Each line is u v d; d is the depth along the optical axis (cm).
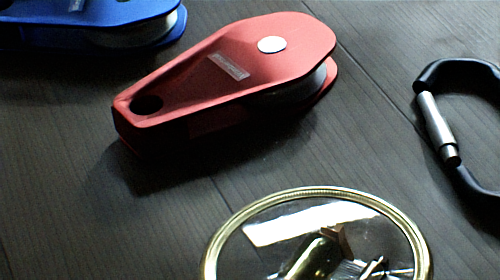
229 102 52.6
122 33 59.7
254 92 53.0
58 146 53.6
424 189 50.3
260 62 55.1
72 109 56.0
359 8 63.2
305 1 64.0
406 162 51.9
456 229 48.1
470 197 48.5
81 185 51.1
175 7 59.8
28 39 61.1
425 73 56.0
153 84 53.8
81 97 56.9
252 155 52.6
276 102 55.1
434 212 49.0
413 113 55.0
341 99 56.1
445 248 47.1
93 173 51.8
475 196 48.4
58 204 50.0
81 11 59.6
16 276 46.2
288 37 56.8
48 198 50.4
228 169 51.8
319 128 54.2
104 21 58.7
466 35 60.6
